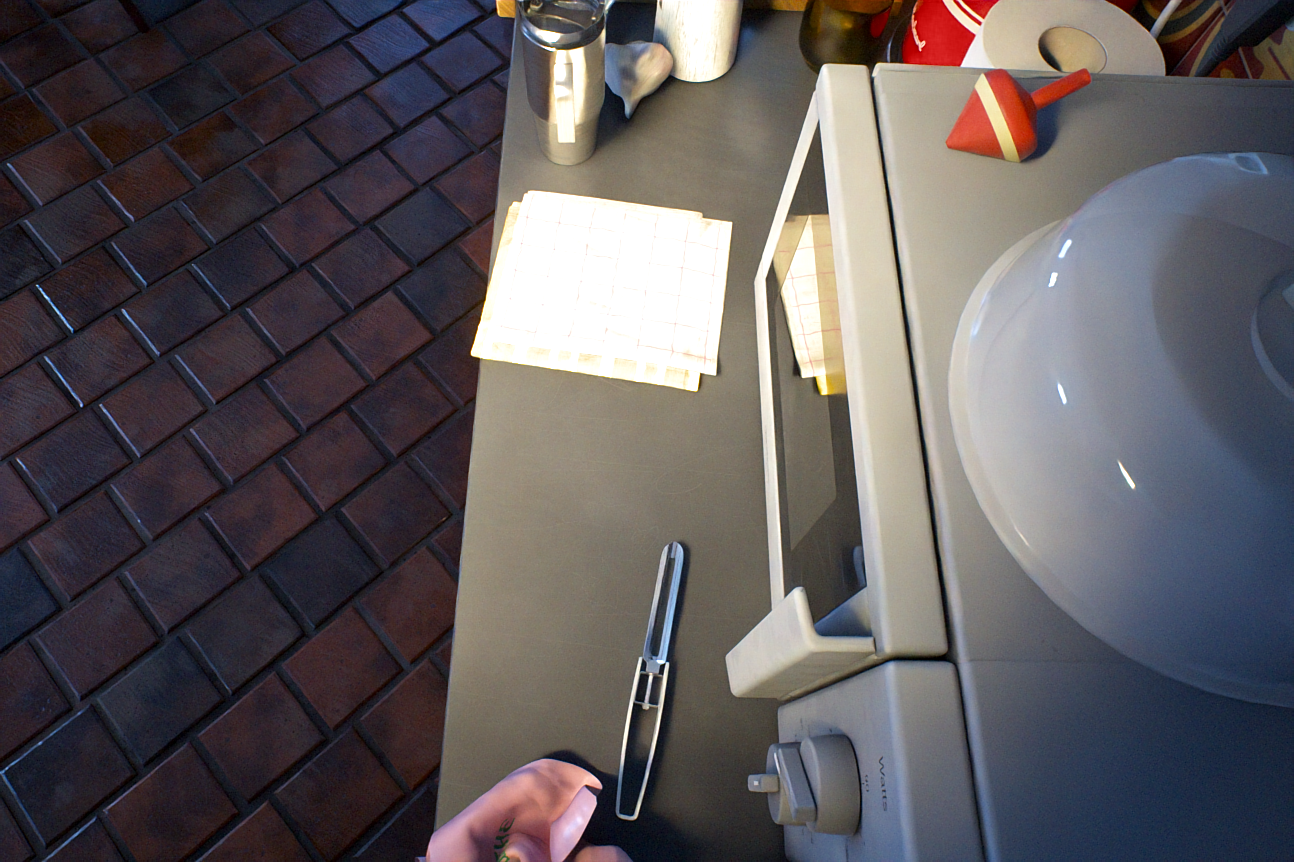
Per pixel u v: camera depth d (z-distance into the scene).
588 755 0.566
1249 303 0.437
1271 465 0.399
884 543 0.375
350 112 1.934
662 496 0.645
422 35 2.052
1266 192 0.468
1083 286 0.436
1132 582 0.371
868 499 0.386
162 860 1.303
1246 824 0.333
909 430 0.398
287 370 1.658
